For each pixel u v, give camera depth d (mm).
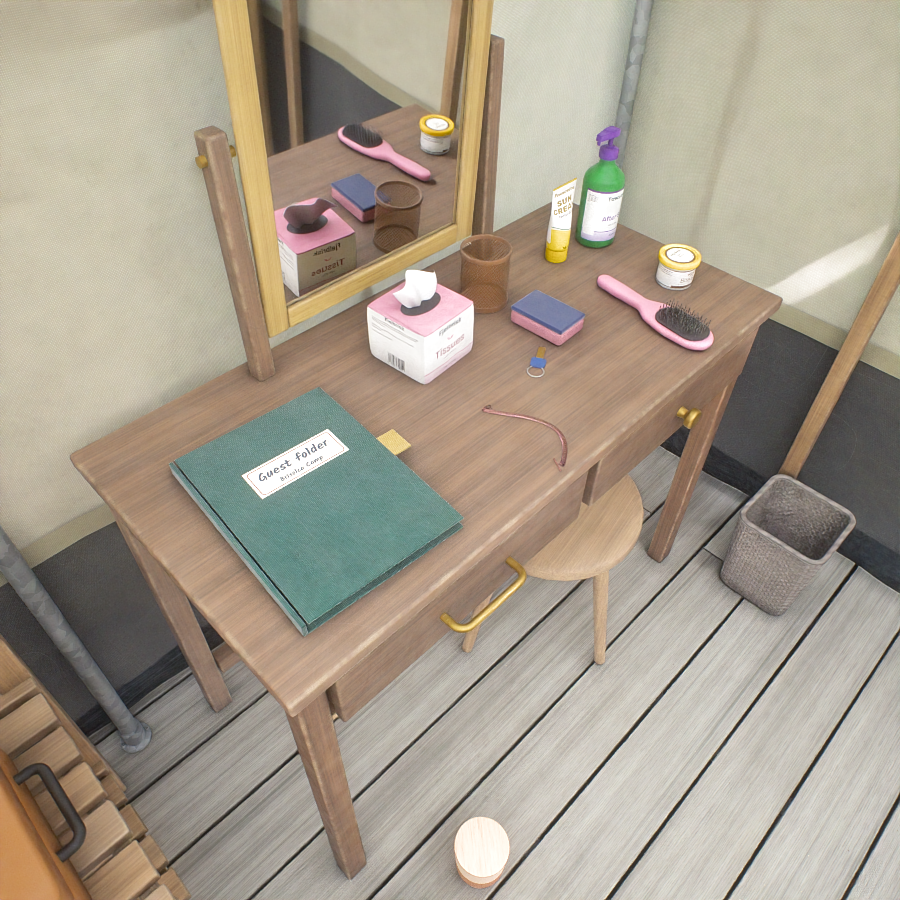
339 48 881
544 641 1626
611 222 1314
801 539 1707
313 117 911
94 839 917
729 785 1418
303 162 940
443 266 1301
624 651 1612
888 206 1303
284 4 799
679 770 1437
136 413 1087
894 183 1278
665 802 1395
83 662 1221
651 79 1500
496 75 1093
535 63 1319
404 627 844
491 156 1181
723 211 1538
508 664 1587
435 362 1069
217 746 1456
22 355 928
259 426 987
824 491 1709
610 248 1351
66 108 807
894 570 1695
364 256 1125
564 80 1408
